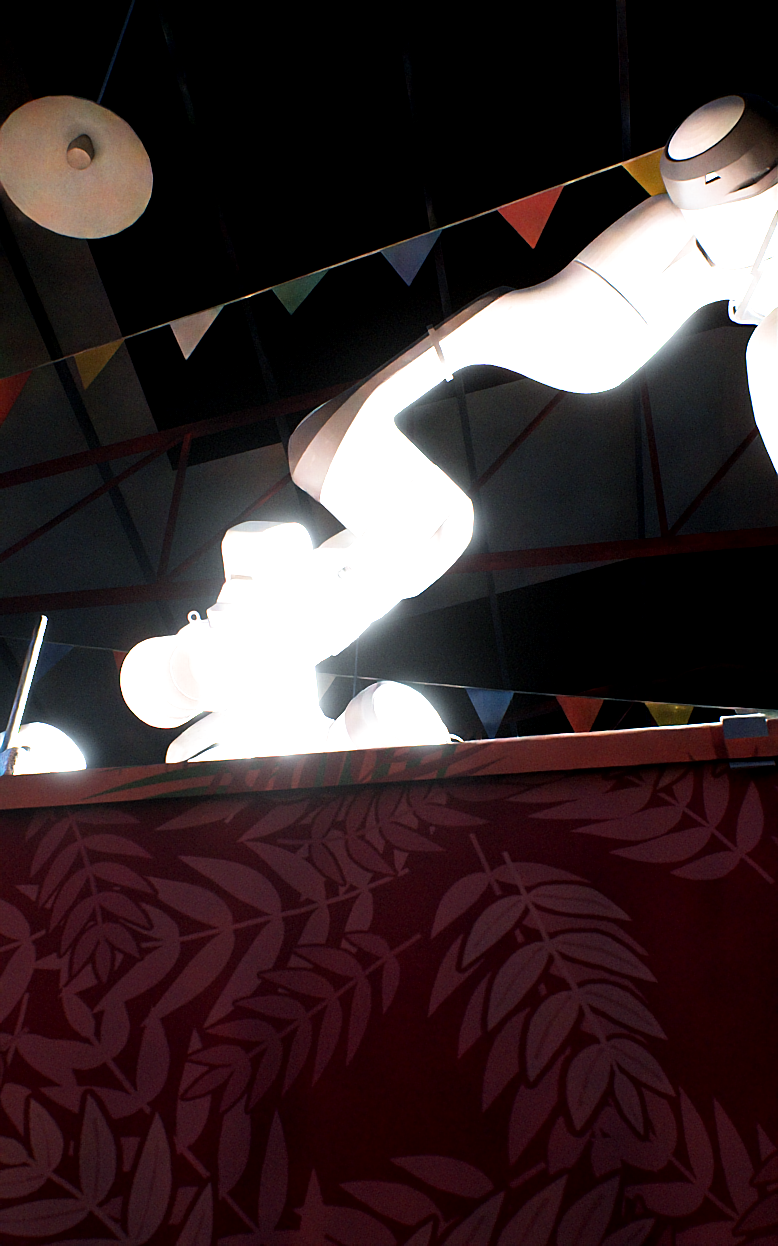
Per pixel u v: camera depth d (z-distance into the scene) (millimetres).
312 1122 513
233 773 617
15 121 4512
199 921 576
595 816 577
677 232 1177
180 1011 550
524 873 565
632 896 553
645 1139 490
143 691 1058
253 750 1173
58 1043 547
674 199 1121
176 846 604
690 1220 470
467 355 1225
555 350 1193
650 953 536
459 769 596
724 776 579
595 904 550
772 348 841
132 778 626
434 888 566
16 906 595
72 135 4708
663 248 1176
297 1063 529
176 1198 501
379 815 596
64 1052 544
